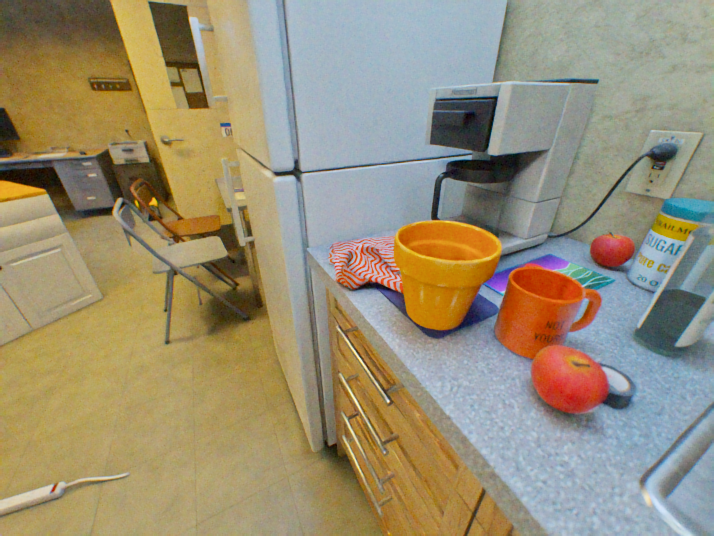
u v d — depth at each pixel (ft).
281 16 1.646
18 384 4.723
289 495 3.329
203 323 6.006
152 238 9.975
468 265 1.110
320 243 2.355
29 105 11.586
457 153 2.609
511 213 2.123
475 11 2.118
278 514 3.175
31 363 5.112
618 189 2.007
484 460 0.902
